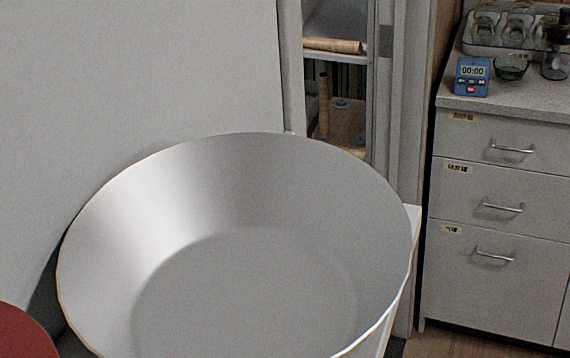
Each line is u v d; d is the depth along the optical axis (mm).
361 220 407
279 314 392
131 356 370
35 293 370
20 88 334
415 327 2262
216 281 415
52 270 381
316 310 392
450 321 2144
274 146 439
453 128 1766
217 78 548
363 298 389
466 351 2174
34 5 335
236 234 447
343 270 414
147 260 423
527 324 2039
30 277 363
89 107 390
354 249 410
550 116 1637
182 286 414
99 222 399
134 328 390
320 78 2002
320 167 429
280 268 420
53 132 363
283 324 386
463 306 2090
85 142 392
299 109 732
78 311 346
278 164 441
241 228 449
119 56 411
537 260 1899
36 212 360
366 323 361
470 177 1829
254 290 407
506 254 1925
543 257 1886
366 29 1913
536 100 1669
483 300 2049
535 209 1811
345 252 417
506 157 1757
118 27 406
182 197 439
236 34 570
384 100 1766
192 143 437
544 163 1728
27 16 331
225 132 579
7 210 339
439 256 2016
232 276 418
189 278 419
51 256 378
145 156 459
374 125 1825
